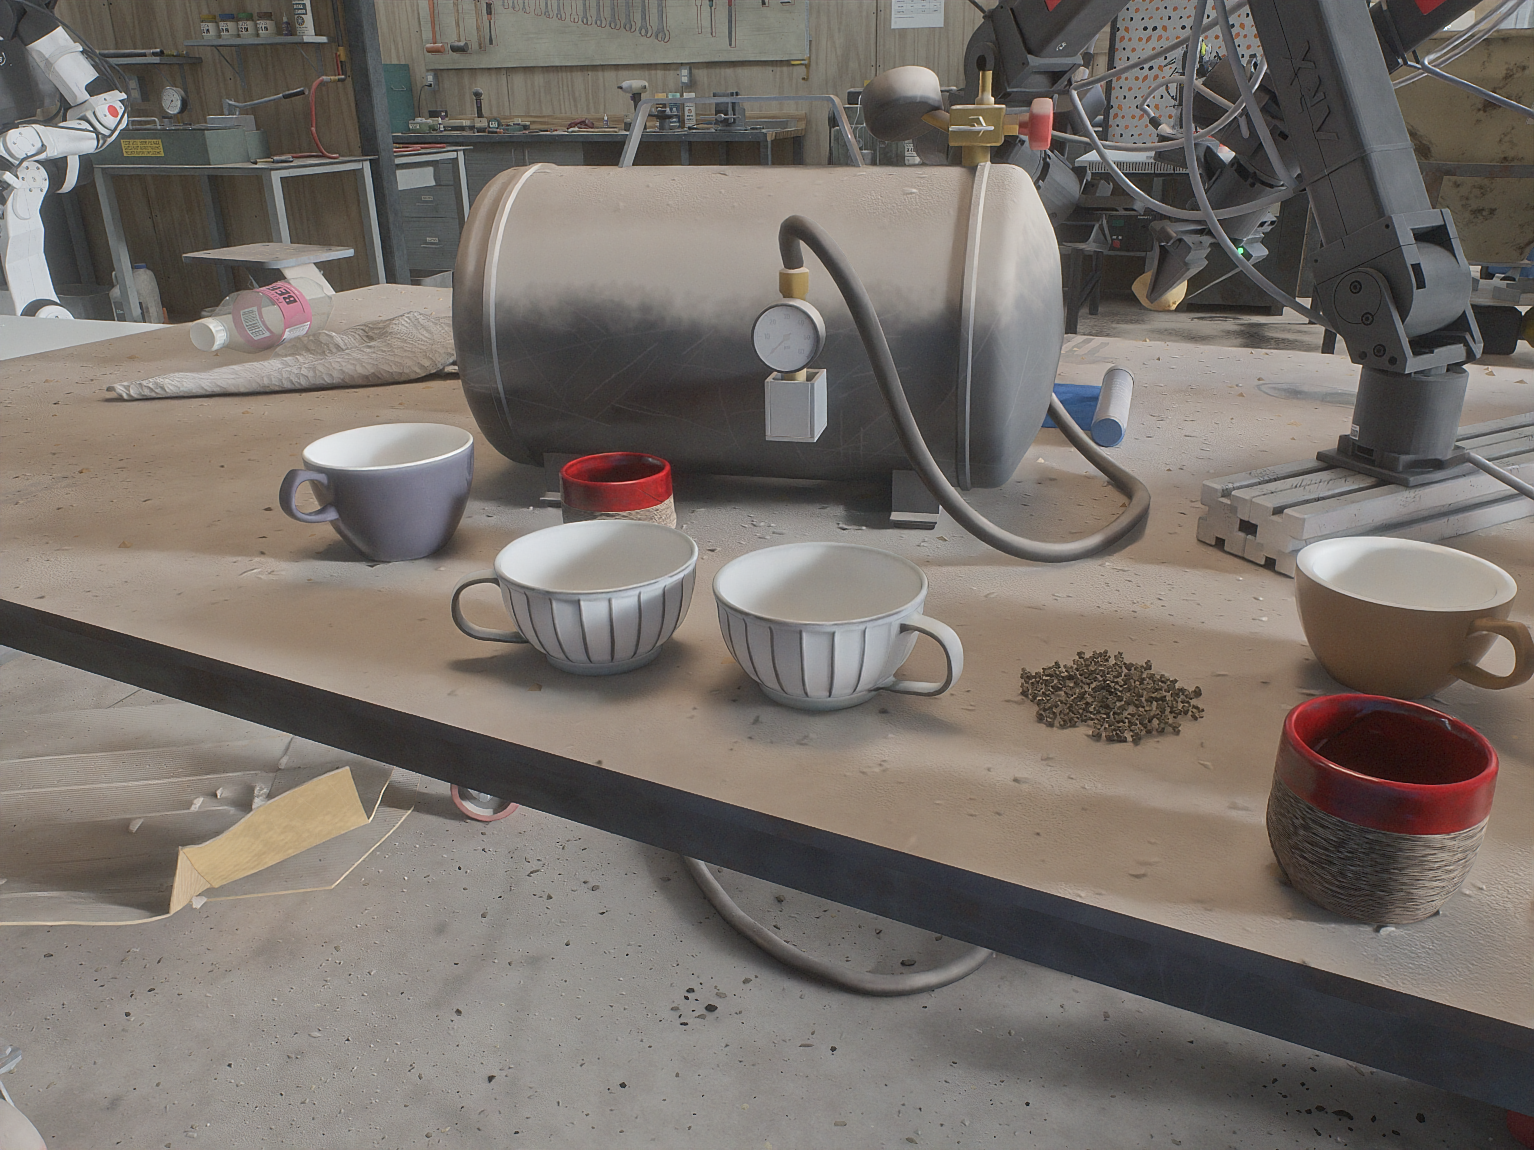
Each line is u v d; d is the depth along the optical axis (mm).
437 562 772
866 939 1767
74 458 1009
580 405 809
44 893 1796
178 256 5613
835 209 759
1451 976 403
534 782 654
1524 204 2927
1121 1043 1568
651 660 632
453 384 1235
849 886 575
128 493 918
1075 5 902
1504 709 570
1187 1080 1509
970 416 752
